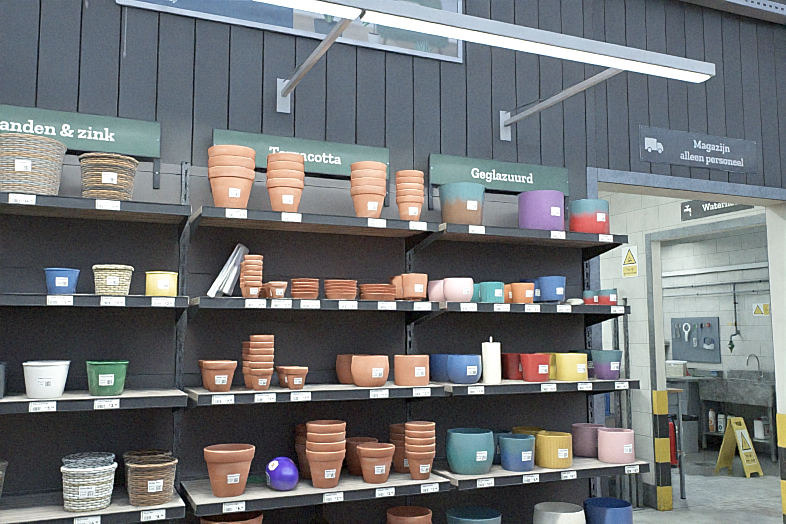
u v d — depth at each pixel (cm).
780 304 444.9
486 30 242.8
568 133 375.7
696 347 1007.2
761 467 804.4
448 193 308.0
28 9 277.3
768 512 602.3
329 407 304.0
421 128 341.0
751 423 923.9
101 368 238.2
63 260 268.6
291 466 259.8
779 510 610.0
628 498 608.4
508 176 349.5
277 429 294.3
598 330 370.2
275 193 275.0
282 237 303.1
